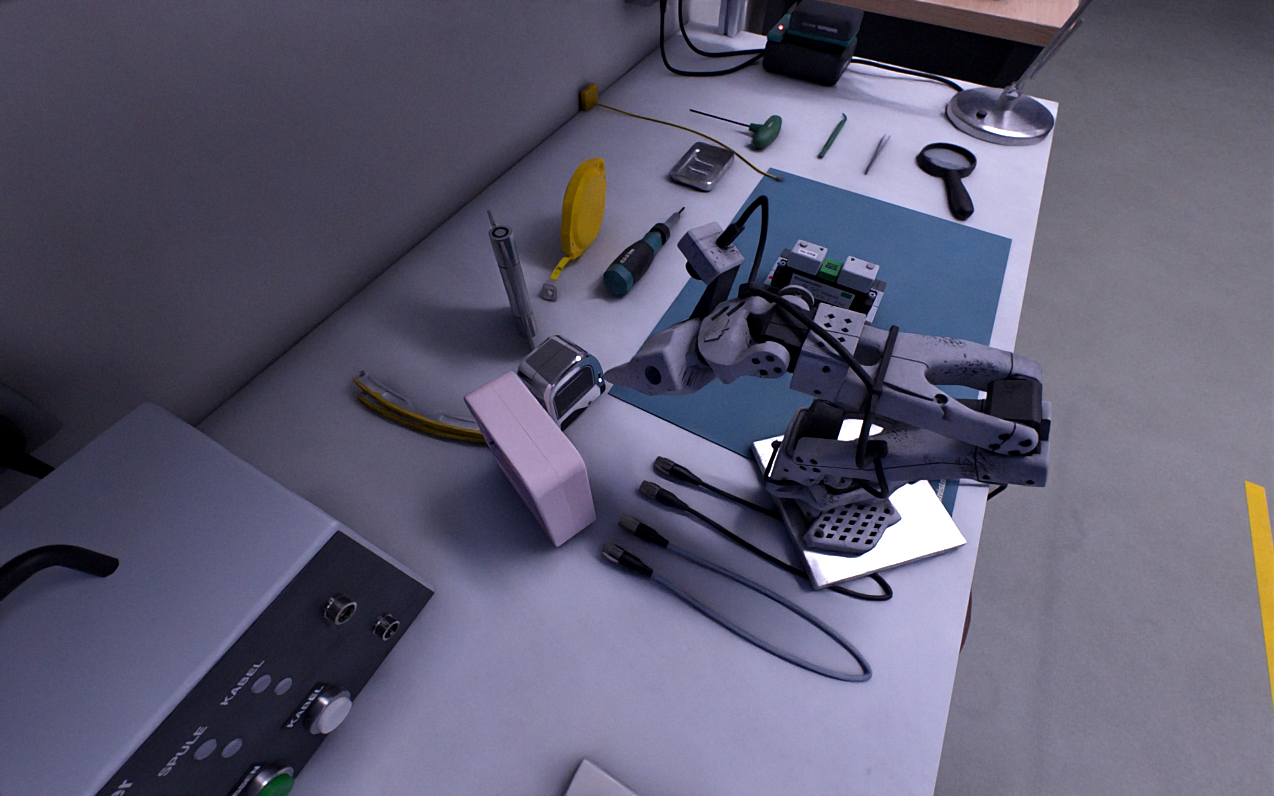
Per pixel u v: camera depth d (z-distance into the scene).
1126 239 2.086
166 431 0.313
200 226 0.449
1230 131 2.563
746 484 0.482
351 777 0.355
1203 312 1.858
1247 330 1.810
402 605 0.377
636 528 0.444
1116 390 1.658
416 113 0.594
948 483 0.482
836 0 1.225
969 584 0.432
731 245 0.345
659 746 0.366
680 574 0.435
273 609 0.263
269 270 0.518
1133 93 2.777
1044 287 1.925
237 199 0.466
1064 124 2.590
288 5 0.439
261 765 0.306
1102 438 1.557
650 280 0.636
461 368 0.556
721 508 0.468
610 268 0.597
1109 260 2.013
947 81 0.920
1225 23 3.312
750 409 0.527
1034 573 1.327
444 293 0.620
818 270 0.530
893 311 0.606
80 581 0.263
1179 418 1.600
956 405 0.265
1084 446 1.541
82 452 0.305
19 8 0.316
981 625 1.256
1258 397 1.647
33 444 0.374
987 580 1.316
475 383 0.545
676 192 0.739
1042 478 0.270
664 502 0.461
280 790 0.314
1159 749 1.116
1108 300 1.889
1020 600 1.289
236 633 0.251
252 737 0.290
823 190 0.741
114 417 0.451
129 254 0.414
